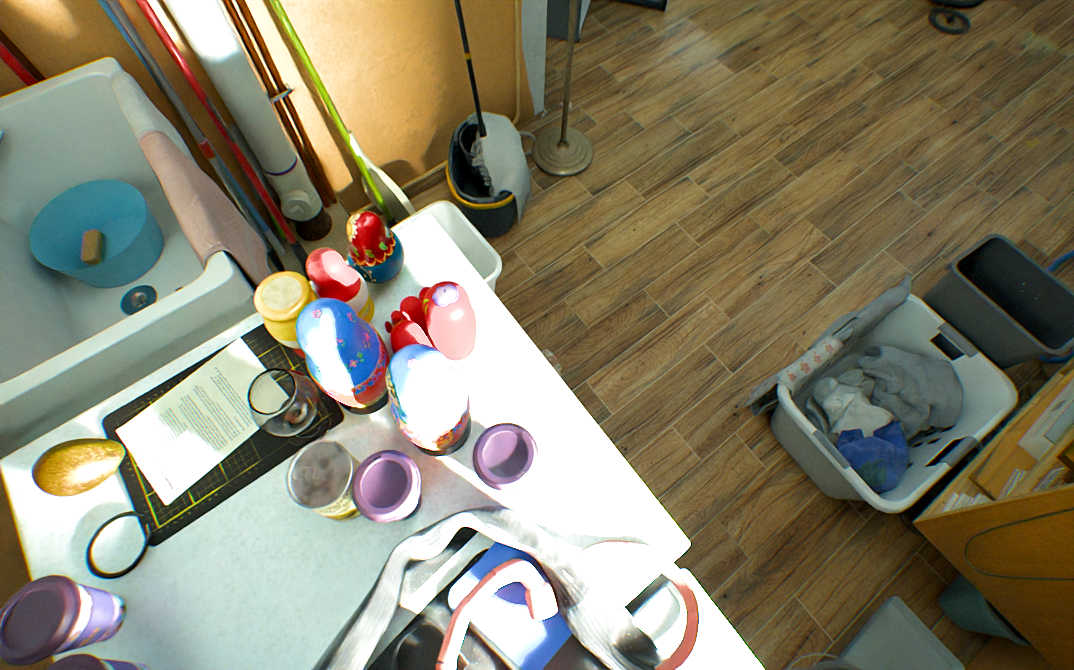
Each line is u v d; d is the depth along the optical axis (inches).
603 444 31.47
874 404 68.57
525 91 94.31
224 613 27.49
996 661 59.61
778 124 99.57
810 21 112.40
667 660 26.15
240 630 27.16
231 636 27.05
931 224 89.73
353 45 68.63
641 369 78.28
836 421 67.34
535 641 26.79
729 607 64.84
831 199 91.97
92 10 50.57
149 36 54.63
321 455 26.86
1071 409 56.00
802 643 63.22
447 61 79.45
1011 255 68.70
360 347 27.11
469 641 26.96
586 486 30.33
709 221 89.84
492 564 28.33
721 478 71.52
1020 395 76.70
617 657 26.18
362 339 27.19
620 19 112.48
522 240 88.03
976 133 98.66
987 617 58.23
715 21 112.32
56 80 47.26
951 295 69.02
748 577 66.28
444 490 30.21
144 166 55.57
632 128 98.96
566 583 26.68
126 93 46.24
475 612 27.34
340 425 31.81
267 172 69.51
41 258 49.60
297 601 27.74
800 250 87.39
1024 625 51.48
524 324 81.39
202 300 38.41
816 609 64.77
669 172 94.42
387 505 25.44
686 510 69.74
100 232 54.18
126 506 29.76
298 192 72.45
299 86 68.07
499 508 27.52
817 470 68.25
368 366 27.99
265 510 29.69
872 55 107.85
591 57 107.32
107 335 36.58
